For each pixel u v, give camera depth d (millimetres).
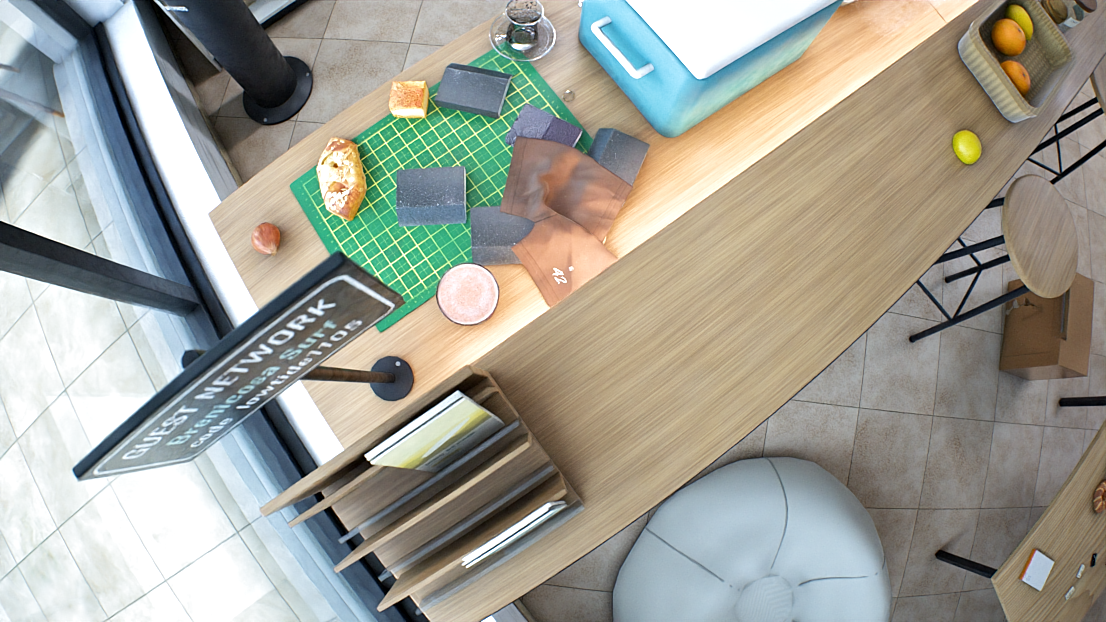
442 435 577
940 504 1773
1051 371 1593
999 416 1813
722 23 762
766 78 1005
